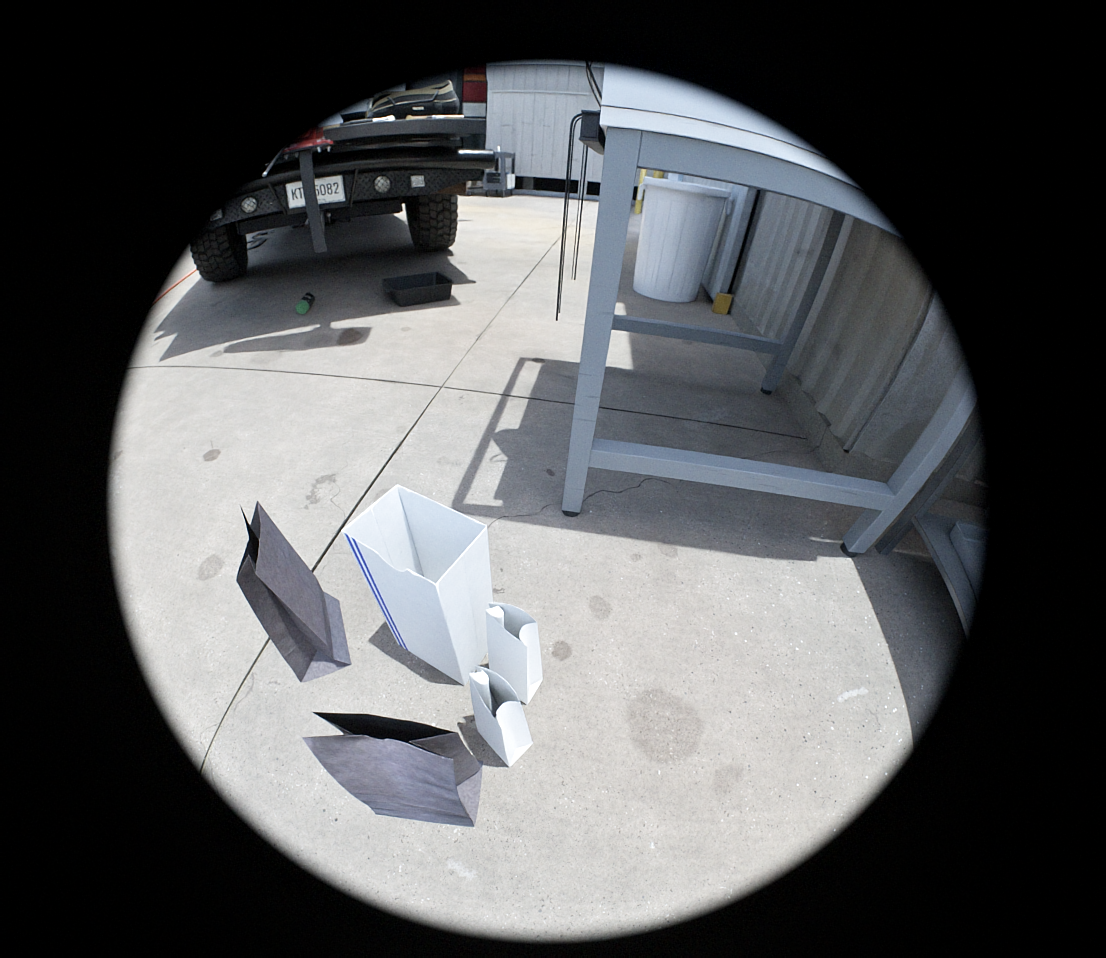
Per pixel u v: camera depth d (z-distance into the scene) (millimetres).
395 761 372
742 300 2179
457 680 682
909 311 886
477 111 1863
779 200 1749
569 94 6617
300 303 1940
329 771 389
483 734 585
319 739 339
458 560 476
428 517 579
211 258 2242
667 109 418
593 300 629
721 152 455
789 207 1646
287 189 1695
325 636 631
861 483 825
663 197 2061
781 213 1693
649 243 2285
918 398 966
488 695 501
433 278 2313
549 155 7548
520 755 603
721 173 474
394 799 456
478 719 549
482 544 524
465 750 442
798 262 1561
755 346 1459
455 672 652
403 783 407
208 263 2263
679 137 452
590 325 659
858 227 1099
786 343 1428
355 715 364
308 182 1263
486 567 568
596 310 640
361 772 393
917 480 761
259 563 477
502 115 7055
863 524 900
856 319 1146
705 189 1943
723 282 2290
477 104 1833
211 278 2426
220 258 2286
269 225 1843
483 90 1786
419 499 558
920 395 958
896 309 923
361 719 376
